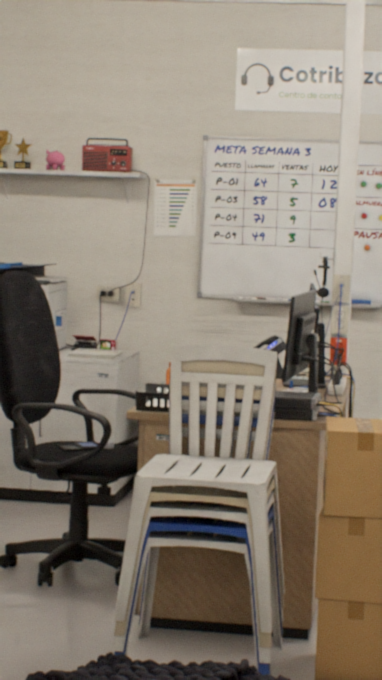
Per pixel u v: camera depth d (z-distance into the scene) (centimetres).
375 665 456.7
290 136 736.3
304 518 499.5
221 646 492.8
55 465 551.4
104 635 500.2
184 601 507.9
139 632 497.8
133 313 755.3
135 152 748.1
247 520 447.5
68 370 702.2
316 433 496.4
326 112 732.5
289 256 740.2
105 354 712.3
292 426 496.2
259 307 745.8
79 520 577.5
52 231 757.6
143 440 505.3
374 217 732.6
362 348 740.1
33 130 754.6
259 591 445.8
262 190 739.3
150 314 754.0
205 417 494.5
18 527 659.1
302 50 731.6
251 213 741.1
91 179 752.4
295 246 739.3
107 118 748.6
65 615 522.5
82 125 750.7
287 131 736.3
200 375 493.6
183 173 745.5
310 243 738.2
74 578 574.0
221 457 488.3
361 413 743.0
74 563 597.7
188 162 744.6
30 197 757.8
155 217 749.3
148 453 505.3
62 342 740.4
